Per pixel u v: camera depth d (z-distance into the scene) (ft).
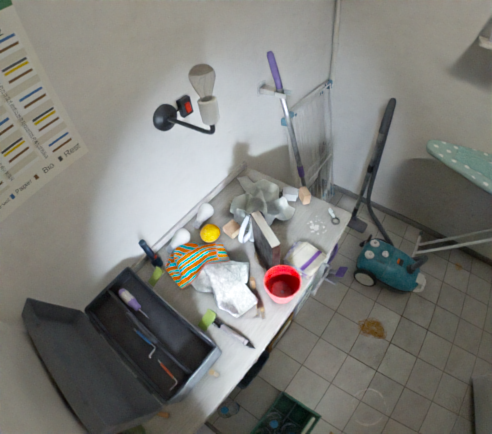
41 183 1.667
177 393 1.780
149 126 2.284
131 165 2.319
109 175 2.166
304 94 4.494
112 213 2.369
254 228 2.553
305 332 4.907
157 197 2.784
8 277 1.673
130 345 2.174
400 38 3.626
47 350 1.453
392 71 4.139
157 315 2.359
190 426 1.853
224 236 3.148
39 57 1.274
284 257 2.884
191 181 3.132
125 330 2.273
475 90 3.323
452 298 4.821
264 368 4.535
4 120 1.269
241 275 2.701
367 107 5.004
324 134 6.113
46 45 1.270
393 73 4.153
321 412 3.879
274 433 3.584
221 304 2.511
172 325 2.286
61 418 1.356
